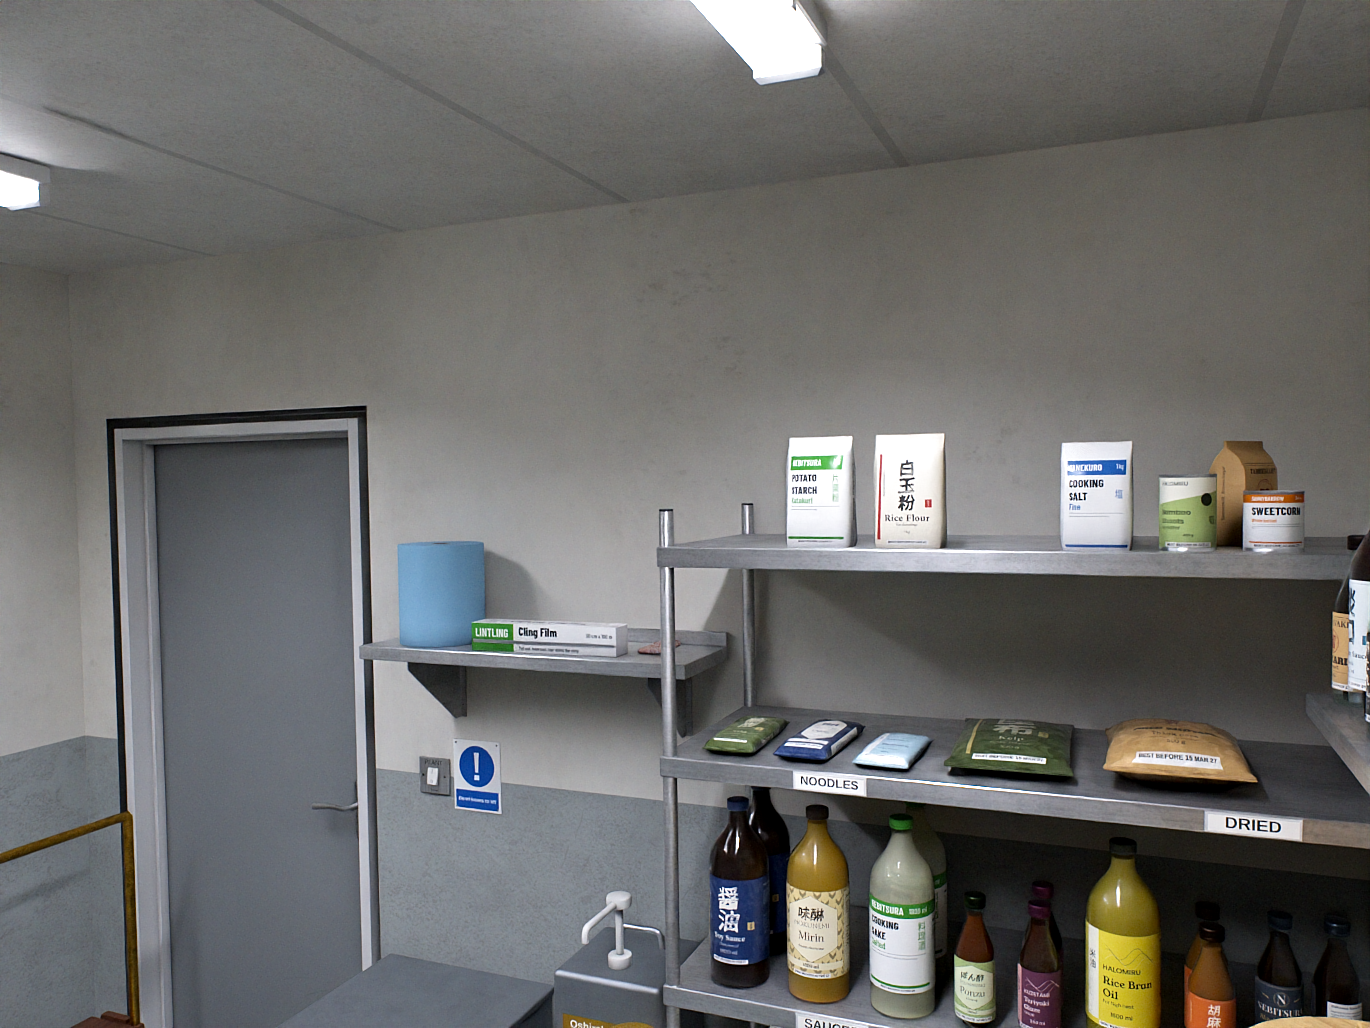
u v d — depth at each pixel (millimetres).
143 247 2639
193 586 2949
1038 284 1965
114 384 2905
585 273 2330
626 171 2056
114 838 2978
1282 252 1810
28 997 2852
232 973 2951
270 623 2845
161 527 2987
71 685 2968
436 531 2511
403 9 1344
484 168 2023
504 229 2405
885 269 2074
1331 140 1776
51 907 2913
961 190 2012
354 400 2589
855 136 1867
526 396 2400
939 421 2045
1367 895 1800
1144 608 1917
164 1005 3019
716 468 2229
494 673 2464
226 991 2963
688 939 2298
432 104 1680
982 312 2006
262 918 2899
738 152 1948
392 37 1428
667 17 1379
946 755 1777
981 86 1637
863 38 1453
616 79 1588
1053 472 1968
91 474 2954
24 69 1518
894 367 2075
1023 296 1976
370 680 2635
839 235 2107
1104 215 1917
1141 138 1888
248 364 2716
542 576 2403
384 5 1333
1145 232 1892
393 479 2553
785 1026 1730
